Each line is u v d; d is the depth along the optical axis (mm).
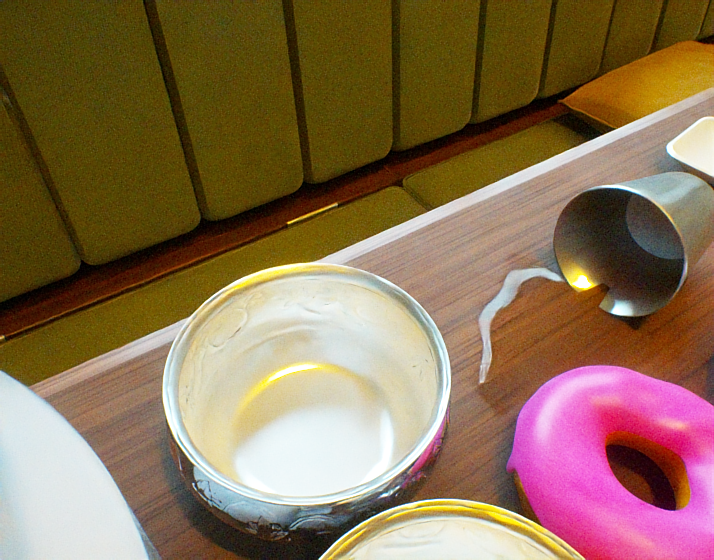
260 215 821
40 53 534
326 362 301
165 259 755
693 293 349
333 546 186
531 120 1020
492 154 927
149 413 280
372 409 285
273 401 286
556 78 973
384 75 770
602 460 237
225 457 262
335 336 300
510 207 397
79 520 90
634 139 461
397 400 283
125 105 599
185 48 605
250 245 771
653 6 1017
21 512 81
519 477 242
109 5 544
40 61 537
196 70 622
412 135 855
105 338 653
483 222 385
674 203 302
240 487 200
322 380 296
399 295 263
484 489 261
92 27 546
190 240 780
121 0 549
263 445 270
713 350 320
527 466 238
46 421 105
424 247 367
